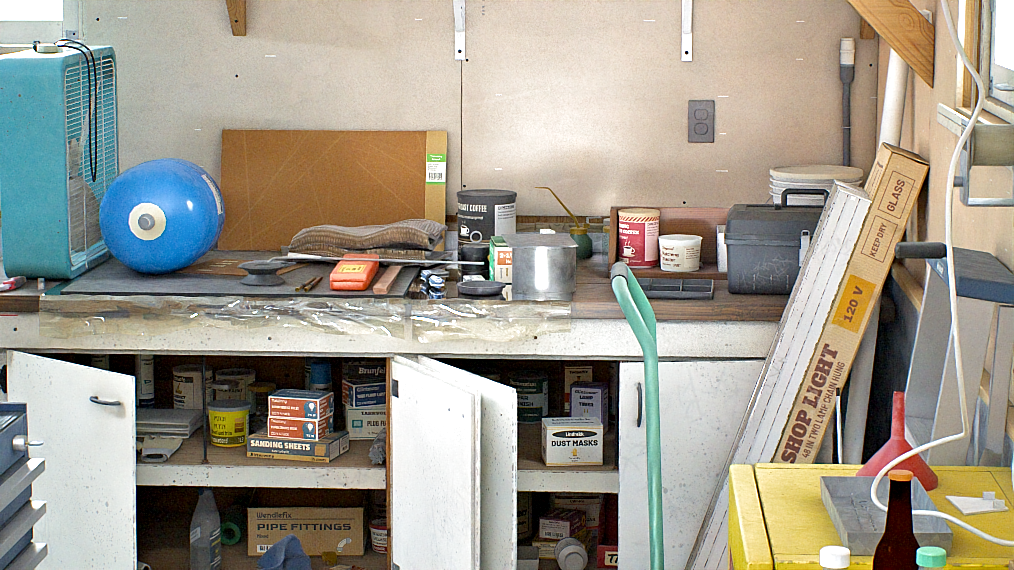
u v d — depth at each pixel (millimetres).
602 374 6377
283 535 6037
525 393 6202
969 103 4766
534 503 6443
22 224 5792
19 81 5737
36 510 3964
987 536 3295
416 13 6335
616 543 6168
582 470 5686
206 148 6423
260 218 6373
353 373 6131
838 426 5233
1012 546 3281
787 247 5618
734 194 6364
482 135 6376
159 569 5919
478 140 6379
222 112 6405
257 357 6421
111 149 6228
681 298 5570
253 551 6042
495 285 5704
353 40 6356
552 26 6321
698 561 5361
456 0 6201
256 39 6369
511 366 6387
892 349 5602
